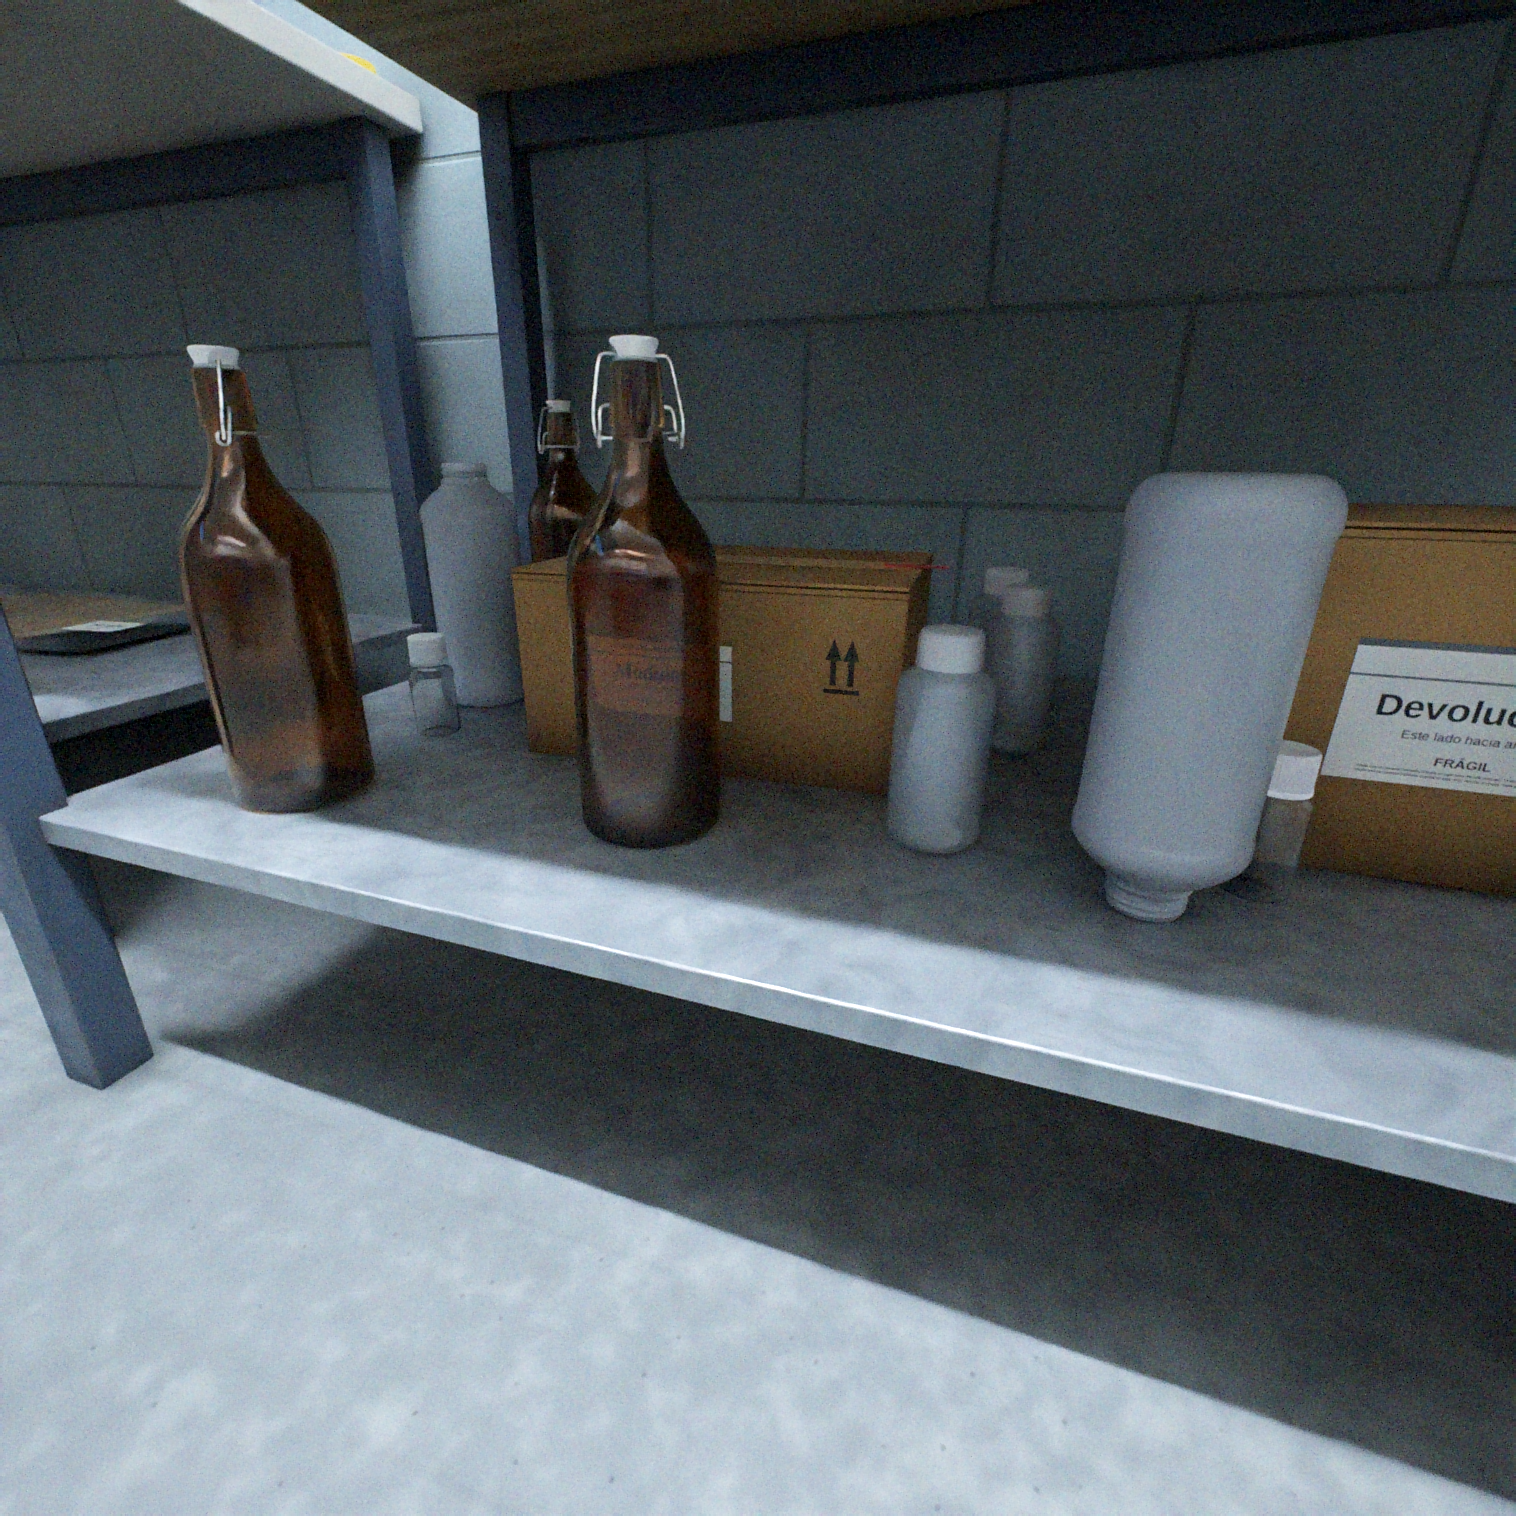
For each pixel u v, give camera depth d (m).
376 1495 0.356
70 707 0.747
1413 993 0.355
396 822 0.515
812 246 0.866
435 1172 0.517
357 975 0.713
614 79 0.809
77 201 1.092
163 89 0.848
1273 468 0.792
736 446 0.970
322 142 0.940
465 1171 0.518
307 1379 0.400
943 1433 0.380
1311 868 0.464
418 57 0.777
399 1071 0.602
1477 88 0.656
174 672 0.871
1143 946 0.388
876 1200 0.499
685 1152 0.533
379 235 0.952
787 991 0.354
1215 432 0.799
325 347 1.122
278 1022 0.653
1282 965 0.374
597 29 0.724
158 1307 0.434
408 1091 0.583
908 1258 0.463
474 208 0.980
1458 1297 0.443
